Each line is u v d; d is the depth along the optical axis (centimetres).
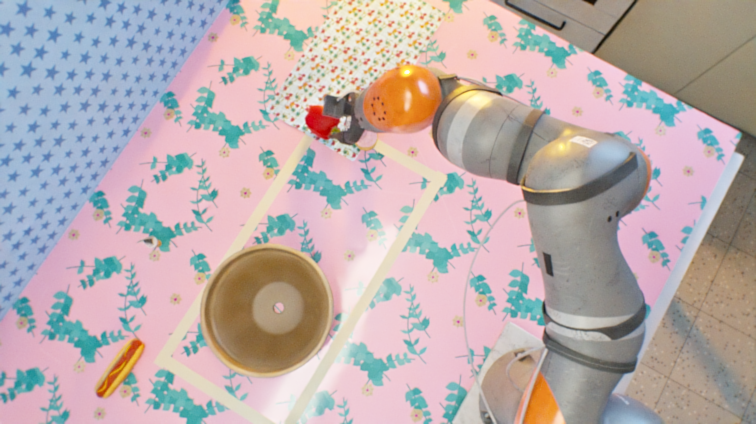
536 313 117.9
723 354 197.6
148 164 125.3
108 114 114.2
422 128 95.1
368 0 131.6
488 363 114.7
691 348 198.2
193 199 123.6
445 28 130.2
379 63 128.6
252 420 114.8
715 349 198.0
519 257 120.1
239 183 124.1
